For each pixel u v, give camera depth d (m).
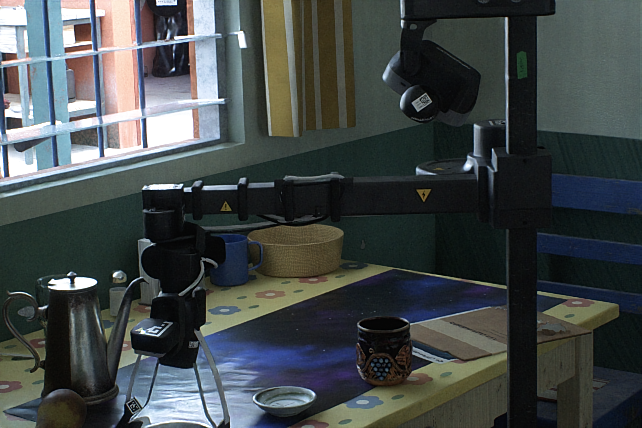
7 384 2.433
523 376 2.023
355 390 2.347
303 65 3.247
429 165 2.133
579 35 3.409
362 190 2.008
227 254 2.972
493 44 3.558
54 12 4.629
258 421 2.224
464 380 2.389
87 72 9.224
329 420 2.221
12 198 2.692
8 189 2.740
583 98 3.432
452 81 1.835
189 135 9.614
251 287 2.981
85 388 2.315
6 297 2.706
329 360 2.501
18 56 8.606
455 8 1.845
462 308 2.782
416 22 1.850
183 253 1.938
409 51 1.844
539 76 3.495
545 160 1.940
